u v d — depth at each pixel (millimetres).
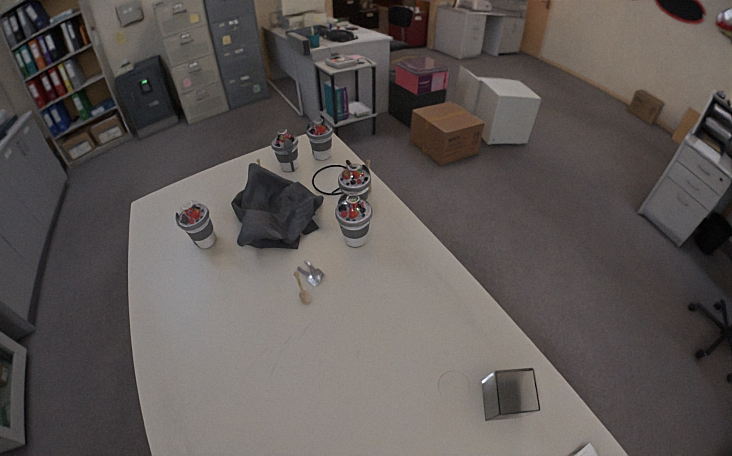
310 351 570
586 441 422
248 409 483
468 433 461
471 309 634
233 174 952
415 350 575
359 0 4961
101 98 2392
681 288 1436
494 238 1742
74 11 1571
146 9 2135
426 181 2087
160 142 2564
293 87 3276
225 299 641
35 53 1466
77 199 2015
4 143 1154
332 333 598
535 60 4547
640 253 1649
